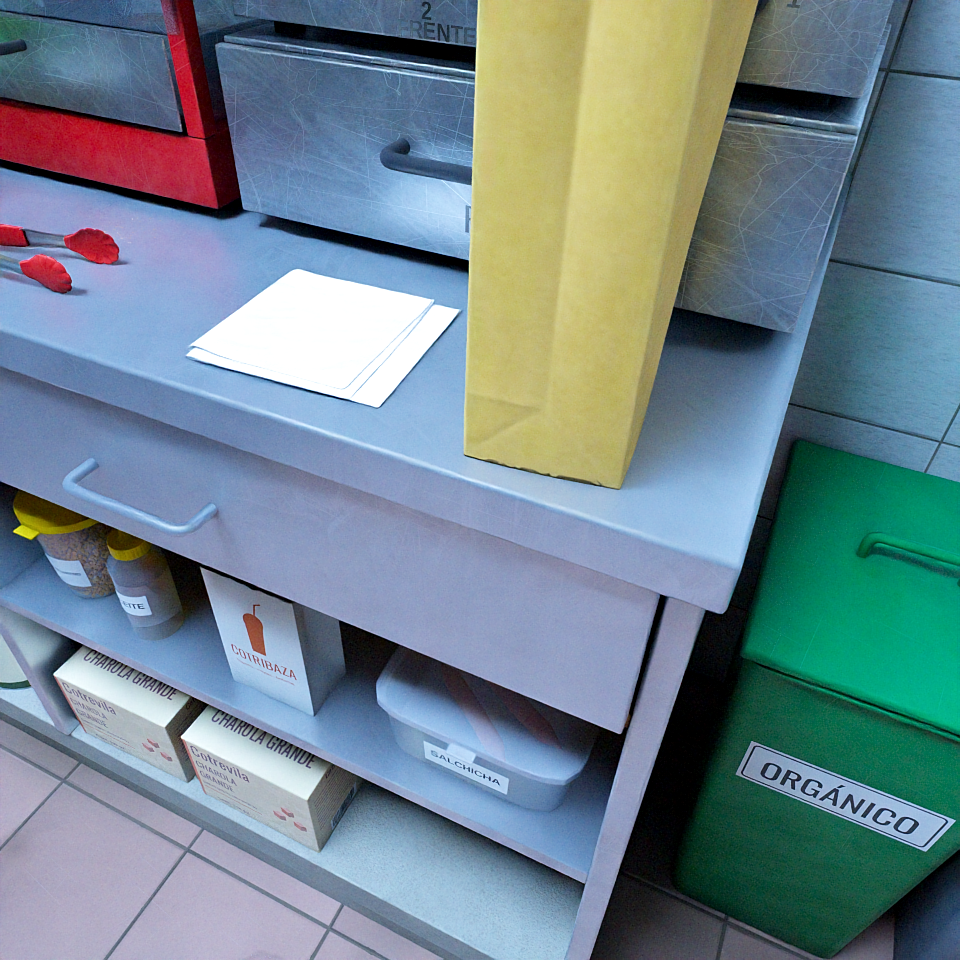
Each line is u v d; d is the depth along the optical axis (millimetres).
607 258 351
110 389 539
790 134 468
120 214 711
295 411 485
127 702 1066
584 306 370
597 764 828
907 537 867
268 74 595
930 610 787
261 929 1082
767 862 973
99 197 740
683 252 392
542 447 431
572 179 338
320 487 521
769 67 472
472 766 775
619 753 839
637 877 1147
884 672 728
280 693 863
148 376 513
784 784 858
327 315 568
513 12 302
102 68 651
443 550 504
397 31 556
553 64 311
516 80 317
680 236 366
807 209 489
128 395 534
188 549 647
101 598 985
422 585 536
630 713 556
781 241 506
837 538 863
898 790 783
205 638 942
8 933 1071
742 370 533
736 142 483
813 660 737
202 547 635
